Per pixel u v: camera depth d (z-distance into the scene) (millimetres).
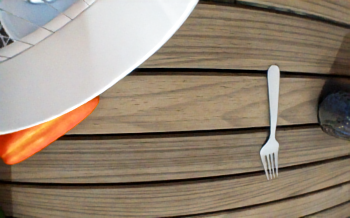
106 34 73
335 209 514
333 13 286
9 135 243
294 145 373
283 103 332
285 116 342
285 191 421
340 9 285
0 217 302
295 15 281
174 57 275
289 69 310
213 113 316
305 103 340
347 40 309
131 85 281
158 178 346
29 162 297
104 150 310
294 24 284
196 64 283
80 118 257
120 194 347
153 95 291
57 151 298
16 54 66
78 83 72
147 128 306
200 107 309
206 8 258
